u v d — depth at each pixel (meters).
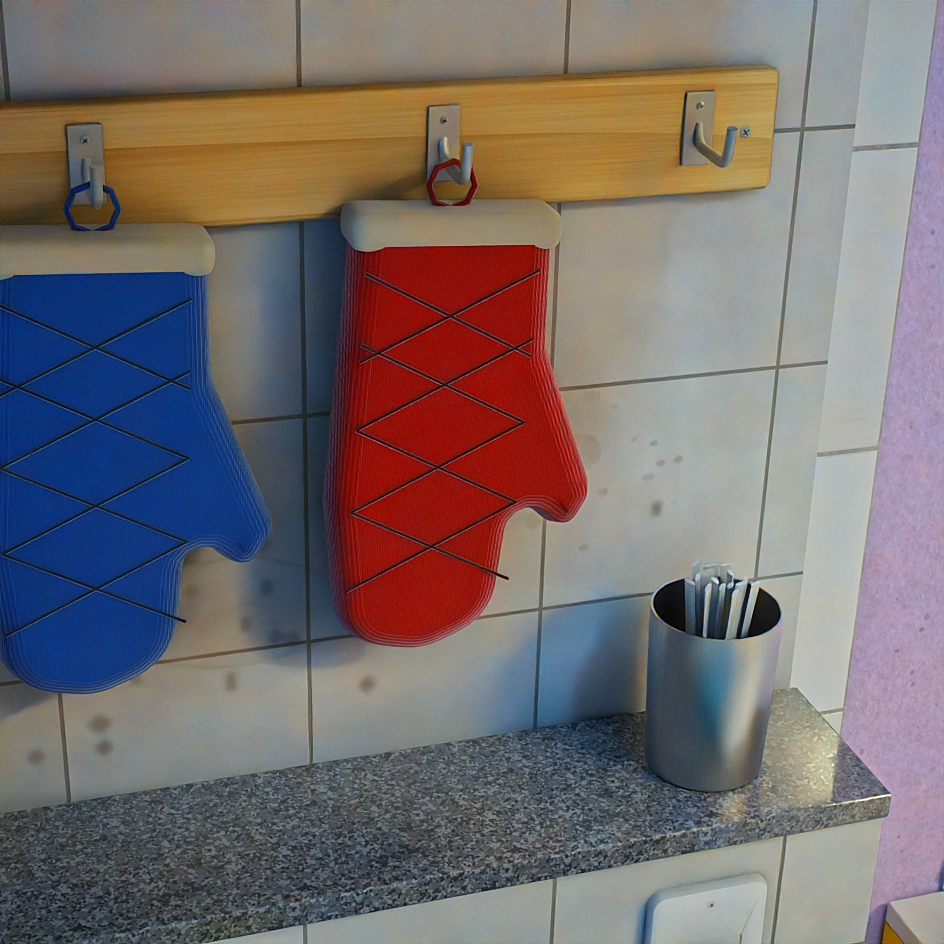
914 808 1.326
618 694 1.183
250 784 1.093
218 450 0.964
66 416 0.928
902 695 1.275
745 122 1.019
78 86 0.913
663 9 0.993
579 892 1.064
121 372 0.927
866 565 1.215
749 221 1.065
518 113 0.975
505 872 1.032
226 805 1.073
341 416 0.985
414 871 1.021
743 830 1.075
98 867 1.017
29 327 0.902
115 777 1.091
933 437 1.187
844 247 1.100
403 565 1.028
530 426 1.016
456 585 1.045
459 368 0.987
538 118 0.979
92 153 0.911
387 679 1.122
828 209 1.078
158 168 0.926
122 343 0.921
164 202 0.935
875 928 1.367
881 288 1.121
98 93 0.917
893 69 1.059
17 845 1.034
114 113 0.908
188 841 1.041
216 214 0.946
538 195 0.999
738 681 1.061
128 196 0.928
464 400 0.996
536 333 0.995
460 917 1.043
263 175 0.945
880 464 1.183
